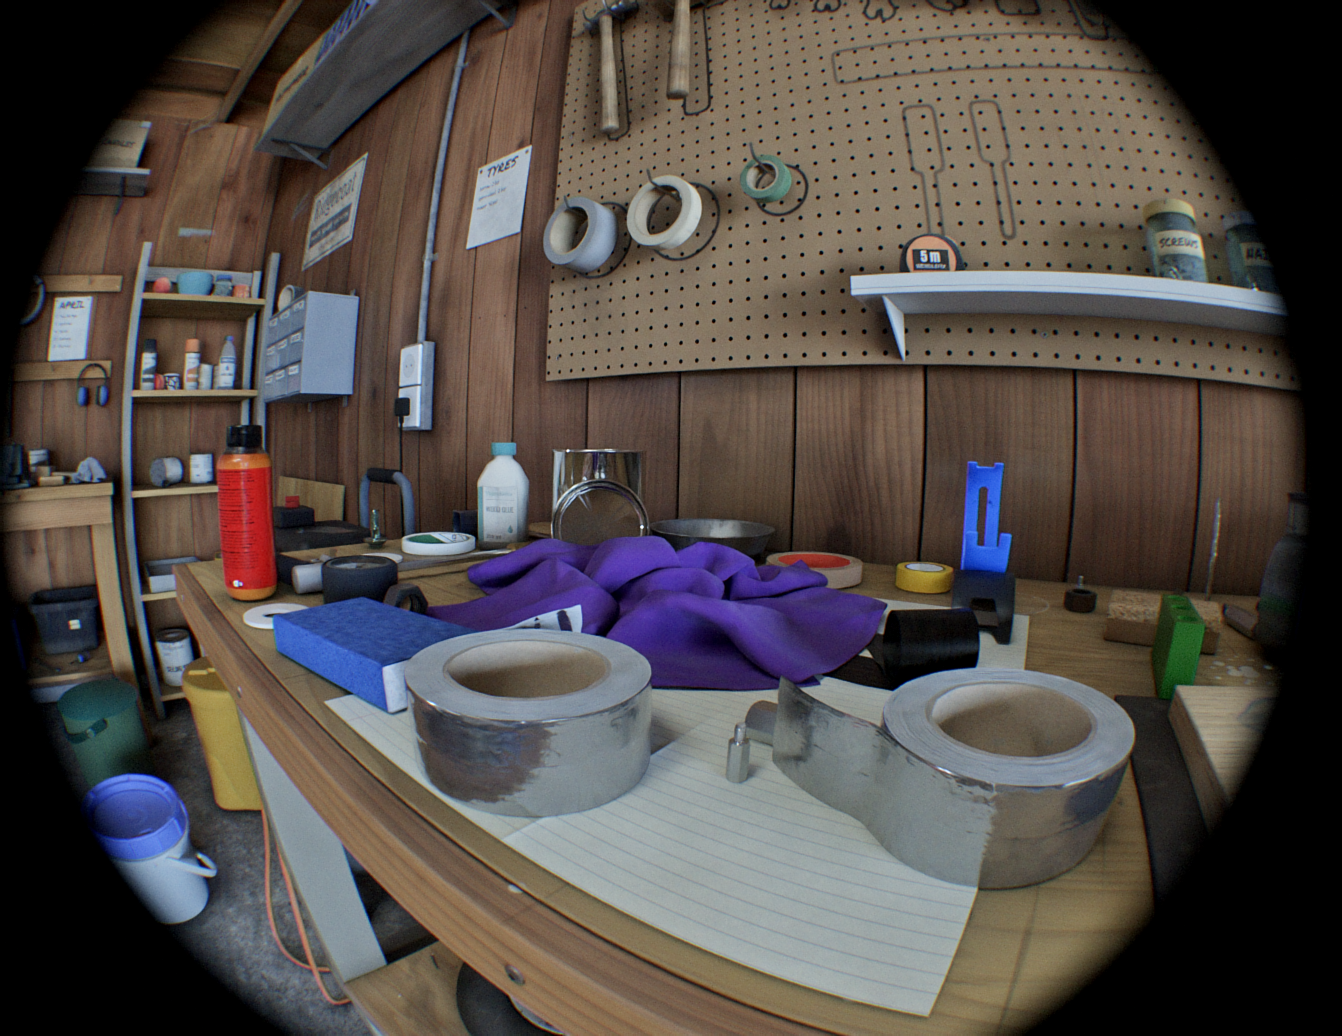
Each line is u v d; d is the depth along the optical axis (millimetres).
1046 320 512
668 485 850
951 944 111
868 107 600
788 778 220
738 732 218
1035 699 194
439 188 1170
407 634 307
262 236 2074
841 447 696
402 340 1274
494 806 188
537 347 996
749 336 731
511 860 164
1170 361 424
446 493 1179
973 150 531
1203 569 424
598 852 171
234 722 1194
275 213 2049
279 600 433
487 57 1091
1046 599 474
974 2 475
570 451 630
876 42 574
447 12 1016
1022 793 128
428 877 152
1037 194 494
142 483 1742
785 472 742
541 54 980
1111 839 135
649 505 872
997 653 346
